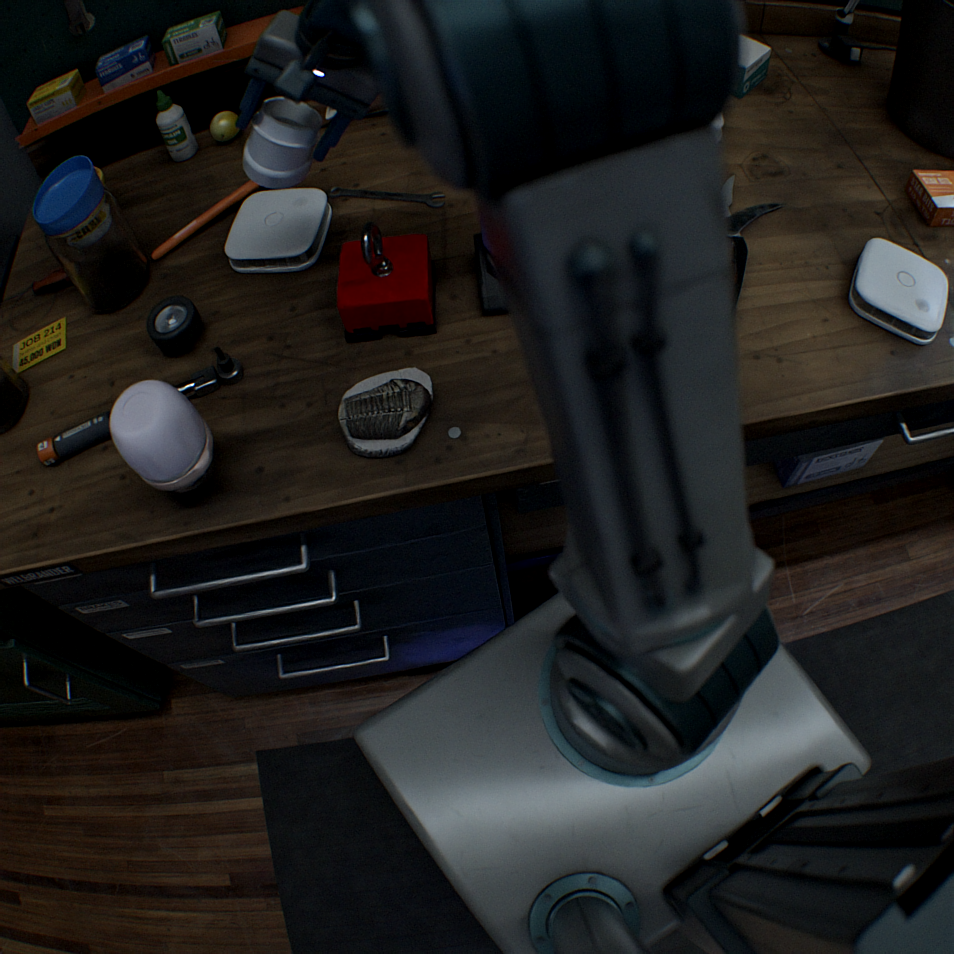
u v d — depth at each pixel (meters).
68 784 1.417
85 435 0.719
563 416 0.256
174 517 0.697
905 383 0.720
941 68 0.731
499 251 0.240
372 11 0.155
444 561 0.935
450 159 0.176
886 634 1.481
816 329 0.753
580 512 0.315
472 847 0.563
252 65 0.511
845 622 1.505
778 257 0.798
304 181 0.890
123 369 0.780
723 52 0.160
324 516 0.711
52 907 1.271
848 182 0.853
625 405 0.245
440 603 1.086
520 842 0.563
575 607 0.391
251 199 0.836
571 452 0.269
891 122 0.916
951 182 0.805
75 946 1.228
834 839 0.358
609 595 0.328
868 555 1.566
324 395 0.746
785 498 1.444
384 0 0.147
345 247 0.756
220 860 1.352
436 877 1.330
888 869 0.248
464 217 0.842
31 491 0.720
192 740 1.467
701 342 0.235
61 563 0.688
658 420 0.251
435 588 1.021
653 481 0.274
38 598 1.051
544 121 0.168
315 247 0.819
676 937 1.247
